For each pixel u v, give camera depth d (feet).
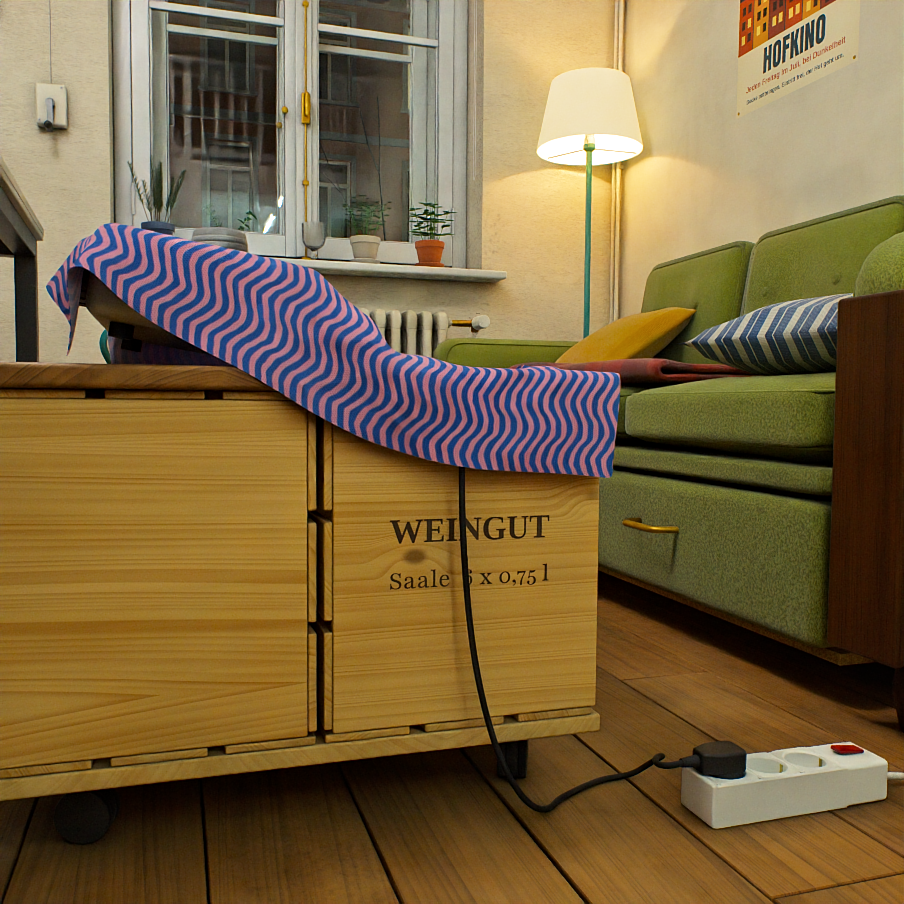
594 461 2.644
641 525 4.694
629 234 10.805
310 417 2.455
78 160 9.239
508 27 10.598
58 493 2.268
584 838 2.562
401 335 10.207
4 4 8.945
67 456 2.270
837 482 3.408
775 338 4.215
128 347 2.957
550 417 2.607
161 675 2.372
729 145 8.841
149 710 2.368
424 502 2.571
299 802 2.781
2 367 2.179
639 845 2.523
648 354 7.853
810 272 6.597
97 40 9.228
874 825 2.653
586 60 10.932
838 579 3.408
